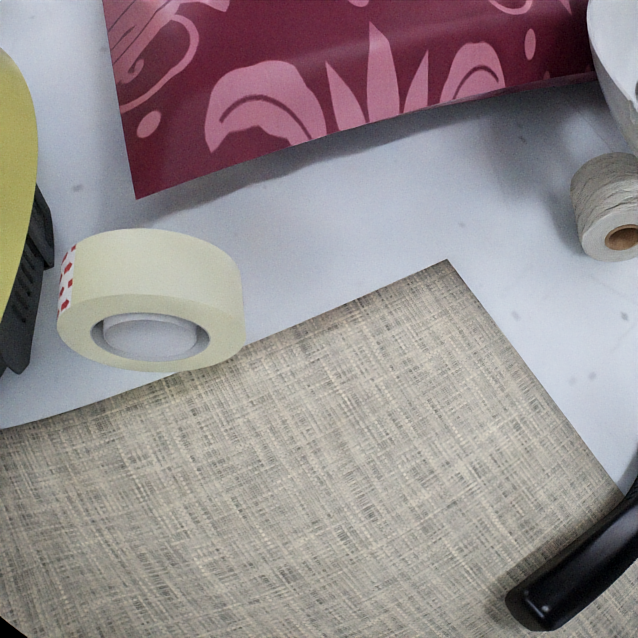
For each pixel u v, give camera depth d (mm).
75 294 122
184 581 115
